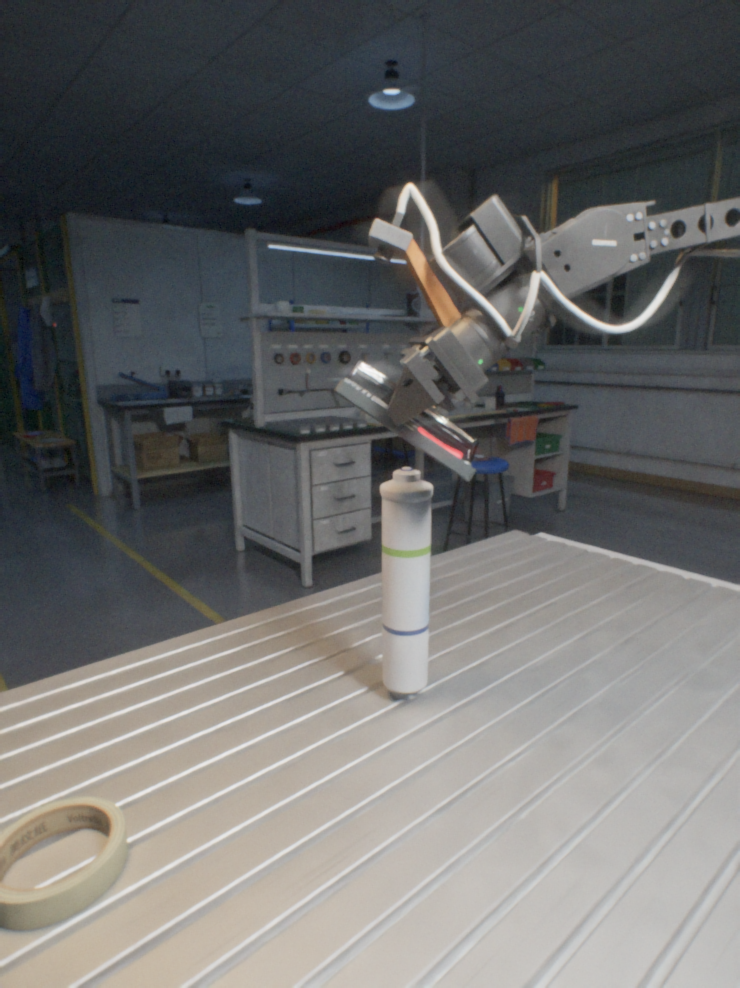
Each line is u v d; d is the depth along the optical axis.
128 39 3.644
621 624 0.850
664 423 5.194
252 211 8.216
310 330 5.981
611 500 4.839
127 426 4.451
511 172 5.961
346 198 7.513
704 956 0.387
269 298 5.629
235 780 0.544
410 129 5.127
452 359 0.523
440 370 0.557
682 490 5.160
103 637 2.564
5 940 0.399
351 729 0.623
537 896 0.428
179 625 2.677
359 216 7.801
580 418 5.813
